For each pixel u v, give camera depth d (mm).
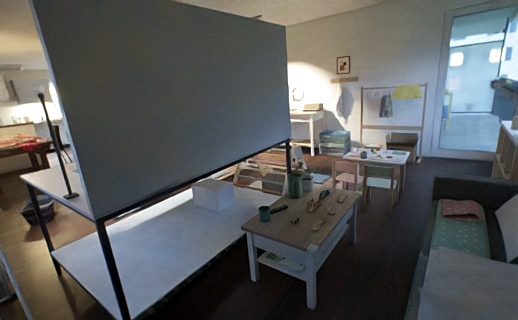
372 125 4371
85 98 1078
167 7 1332
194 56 1498
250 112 1959
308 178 2243
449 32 3669
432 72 3906
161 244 2077
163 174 1414
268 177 3420
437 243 1409
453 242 1390
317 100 5161
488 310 632
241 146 1915
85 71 1068
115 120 1184
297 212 1907
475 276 1100
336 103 4792
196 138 1572
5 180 5194
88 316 1733
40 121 7849
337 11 4344
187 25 1439
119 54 1168
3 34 3905
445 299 655
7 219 3366
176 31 1388
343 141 4605
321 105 4932
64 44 1003
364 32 4323
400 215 2588
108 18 1117
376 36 4232
